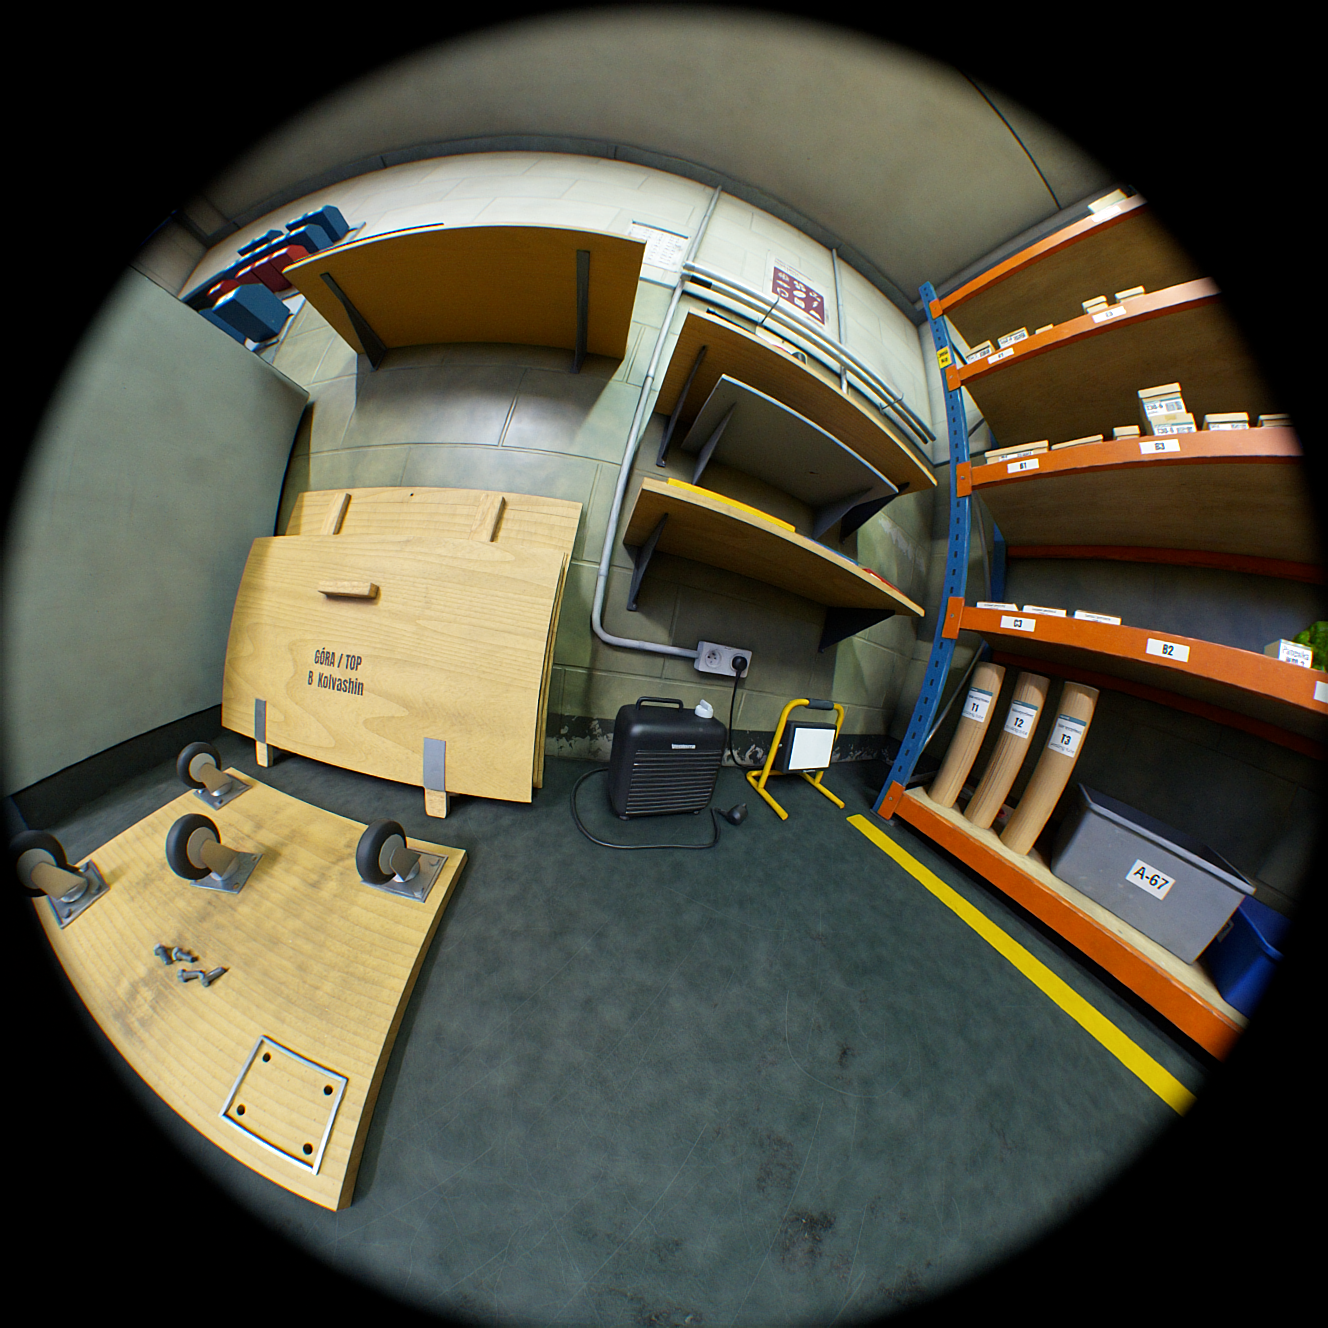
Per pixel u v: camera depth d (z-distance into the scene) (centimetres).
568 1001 16.9
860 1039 12.2
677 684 68.9
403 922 16.7
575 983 19.1
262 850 11.5
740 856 43.8
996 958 14.6
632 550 57.9
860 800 67.4
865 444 41.0
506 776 39.3
